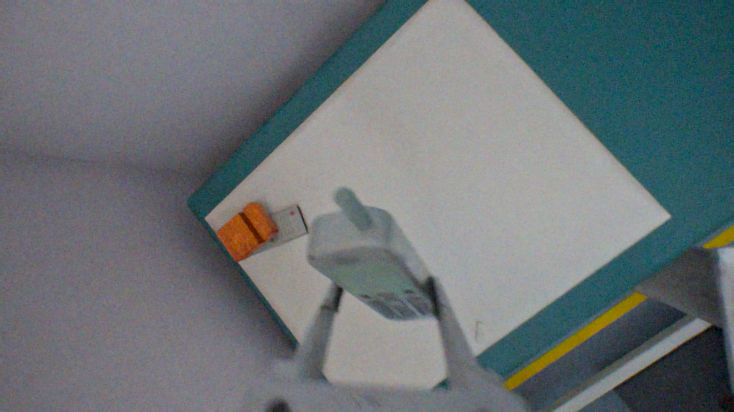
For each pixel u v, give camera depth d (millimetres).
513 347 480
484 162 479
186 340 452
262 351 555
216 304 545
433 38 487
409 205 502
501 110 472
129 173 596
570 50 453
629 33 438
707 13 421
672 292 571
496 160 476
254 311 610
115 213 506
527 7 462
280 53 643
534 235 469
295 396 91
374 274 158
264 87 695
